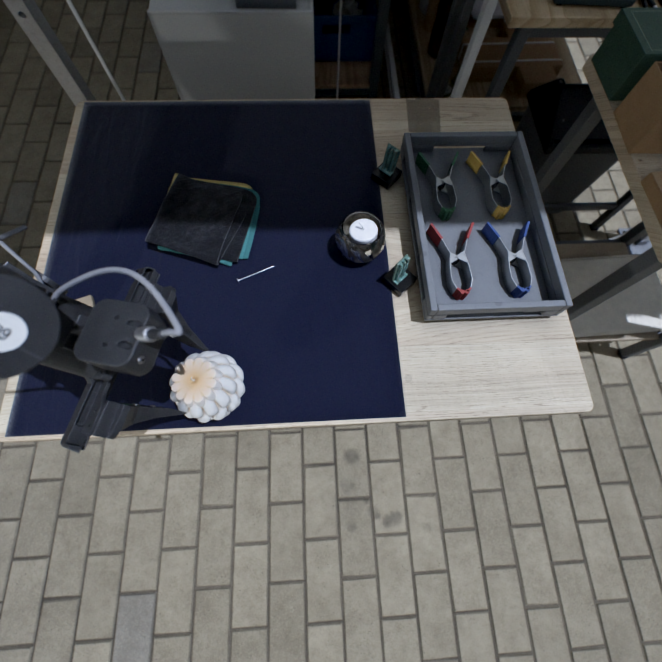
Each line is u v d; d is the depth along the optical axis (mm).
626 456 1181
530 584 1052
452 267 573
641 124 593
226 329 543
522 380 532
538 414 517
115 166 636
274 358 531
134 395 506
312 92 1059
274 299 562
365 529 1086
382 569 1053
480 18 711
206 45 927
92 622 990
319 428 1179
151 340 250
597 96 685
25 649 965
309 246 595
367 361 533
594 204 1334
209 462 1134
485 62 1442
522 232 584
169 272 572
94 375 312
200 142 660
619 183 1557
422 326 556
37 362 228
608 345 1308
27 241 1372
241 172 641
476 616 1023
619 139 640
